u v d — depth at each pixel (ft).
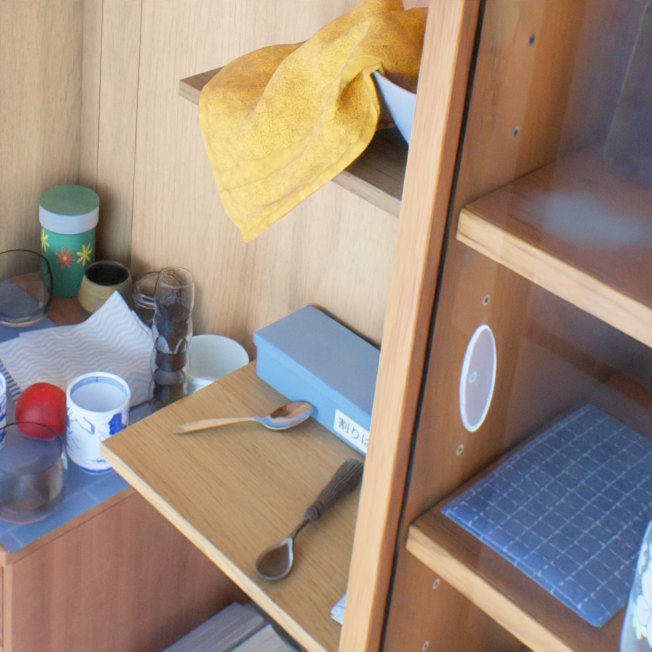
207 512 3.791
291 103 3.433
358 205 4.283
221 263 4.952
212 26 4.684
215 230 4.936
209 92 3.641
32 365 4.887
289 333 4.361
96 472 4.376
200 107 3.637
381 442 2.288
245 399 4.293
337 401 4.090
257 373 4.403
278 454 4.049
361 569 2.409
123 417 4.299
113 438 4.067
